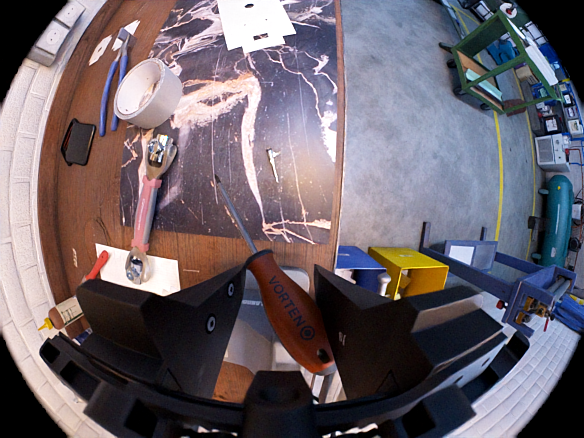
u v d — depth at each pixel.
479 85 0.806
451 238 1.207
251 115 0.255
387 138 1.124
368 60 1.050
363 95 1.088
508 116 1.046
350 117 1.108
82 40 0.148
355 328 0.058
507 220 1.199
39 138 0.166
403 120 1.107
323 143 0.261
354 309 0.060
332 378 0.142
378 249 1.133
